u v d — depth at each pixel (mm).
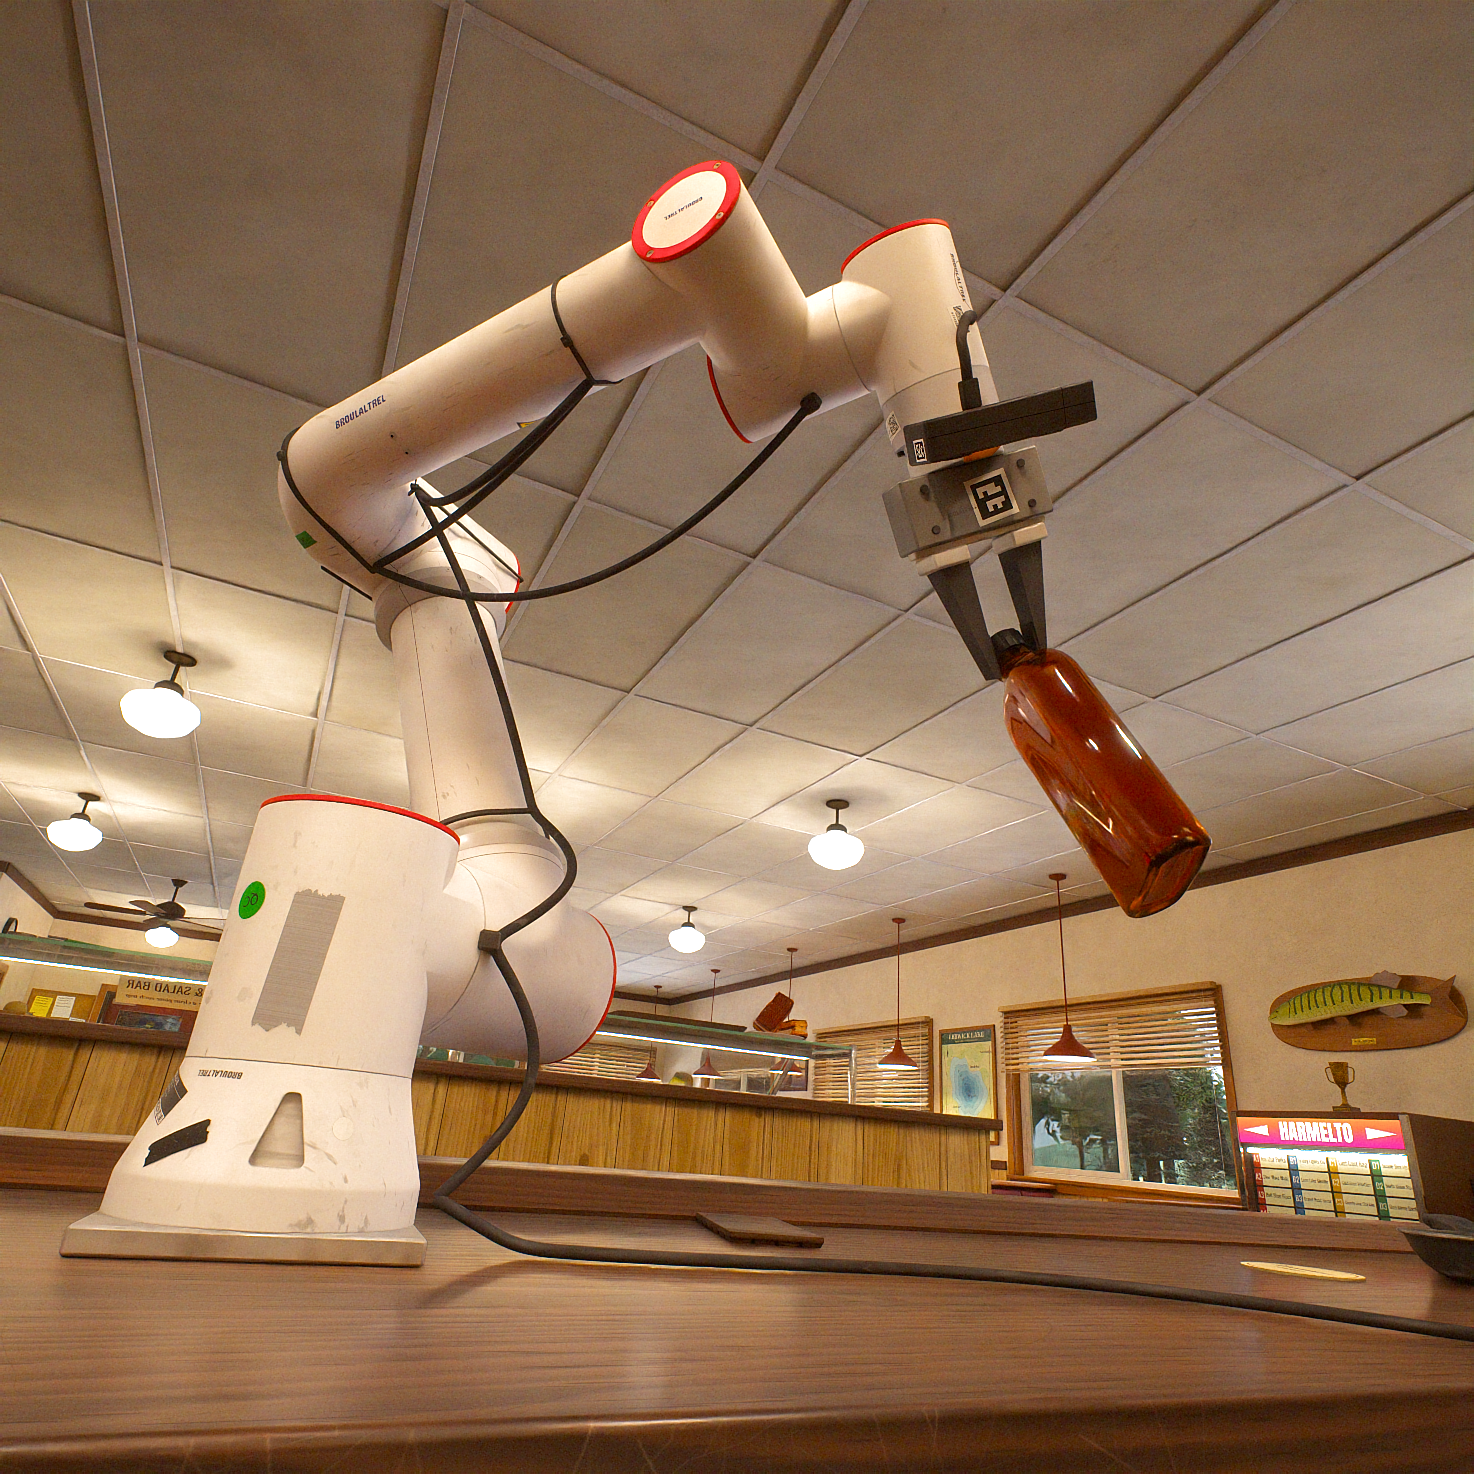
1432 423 2313
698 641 3620
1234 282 1993
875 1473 259
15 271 2220
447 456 720
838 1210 882
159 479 2931
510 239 2034
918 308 622
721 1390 269
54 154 1932
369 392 708
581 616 3513
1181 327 2109
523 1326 332
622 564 692
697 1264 513
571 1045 655
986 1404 282
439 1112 2073
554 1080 2166
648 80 1704
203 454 2800
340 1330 303
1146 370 2222
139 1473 194
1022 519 659
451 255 2084
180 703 3933
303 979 474
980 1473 272
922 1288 511
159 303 2276
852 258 642
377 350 2362
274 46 1701
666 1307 391
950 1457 270
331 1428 212
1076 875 6115
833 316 644
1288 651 3351
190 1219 414
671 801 5373
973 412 576
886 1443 263
